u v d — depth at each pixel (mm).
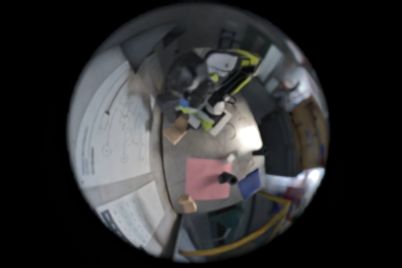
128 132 152
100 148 50
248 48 782
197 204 277
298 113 397
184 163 356
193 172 342
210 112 356
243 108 492
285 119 608
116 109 101
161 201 212
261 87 2169
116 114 103
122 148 120
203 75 107
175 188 306
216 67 100
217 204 277
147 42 60
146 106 260
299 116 385
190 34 632
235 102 505
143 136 233
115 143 97
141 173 172
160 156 362
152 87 299
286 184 817
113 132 94
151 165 252
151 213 111
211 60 81
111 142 85
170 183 314
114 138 96
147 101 265
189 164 354
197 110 203
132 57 81
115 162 85
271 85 1769
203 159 366
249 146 398
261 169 346
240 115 467
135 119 188
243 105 503
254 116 1521
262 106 1698
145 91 237
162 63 370
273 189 869
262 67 1737
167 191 312
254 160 369
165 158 357
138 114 205
